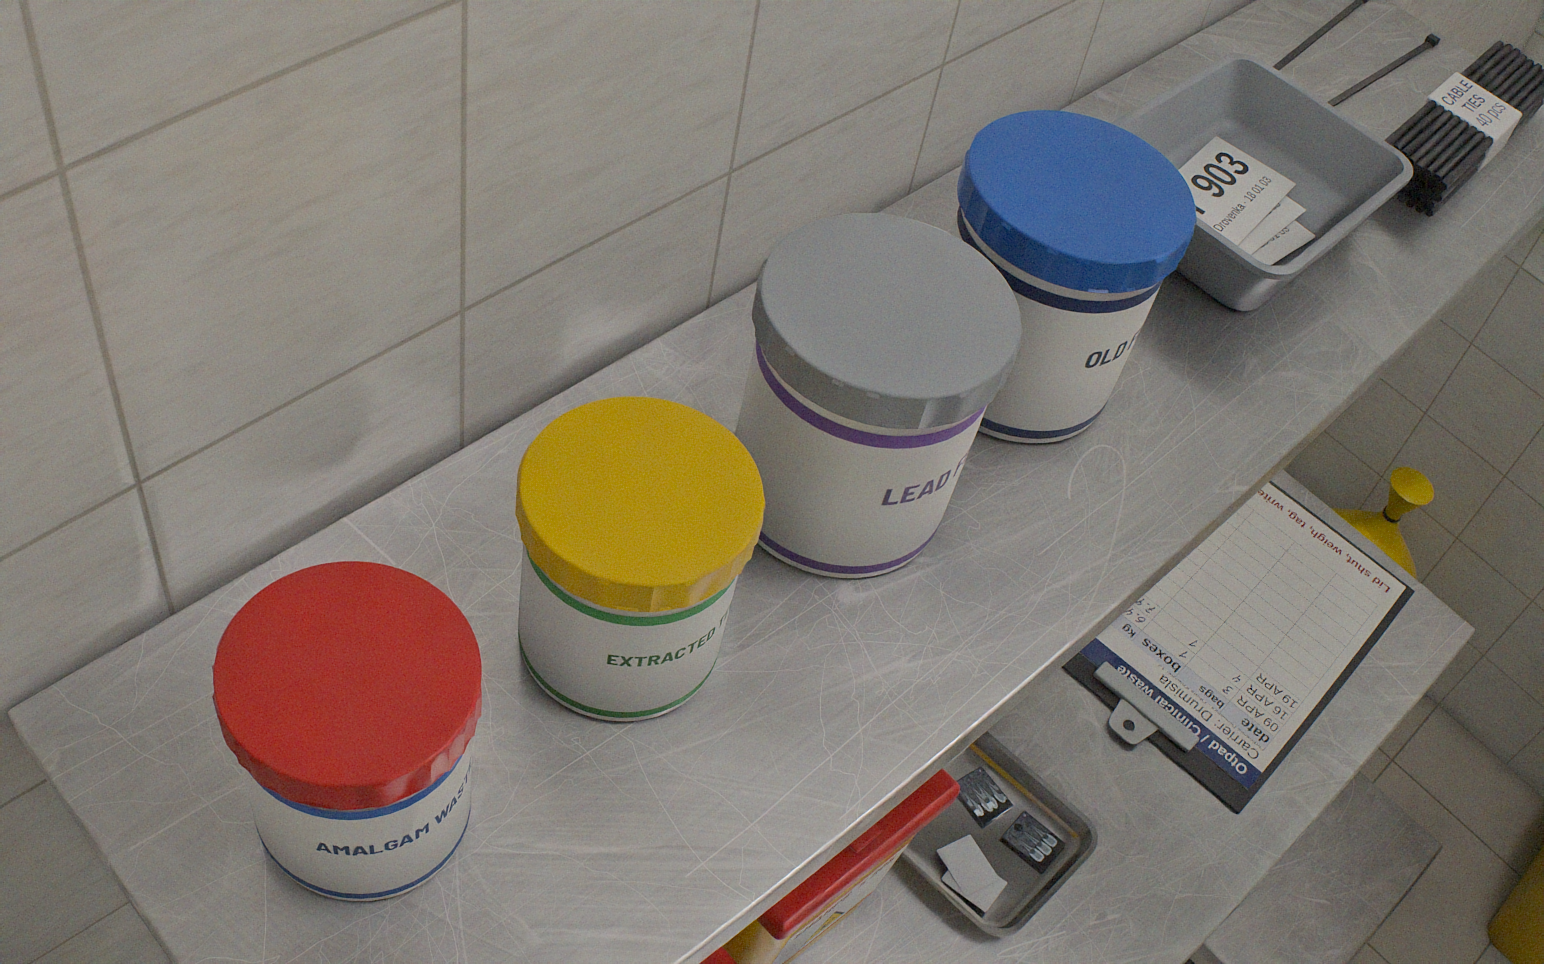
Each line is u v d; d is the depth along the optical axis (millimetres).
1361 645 1200
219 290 518
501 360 658
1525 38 1601
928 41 707
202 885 544
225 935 532
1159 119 785
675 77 601
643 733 587
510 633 615
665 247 681
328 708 477
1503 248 789
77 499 542
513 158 571
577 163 599
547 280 640
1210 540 1270
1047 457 677
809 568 631
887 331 557
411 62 503
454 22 503
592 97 577
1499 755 2155
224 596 624
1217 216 778
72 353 493
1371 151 771
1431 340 1950
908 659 609
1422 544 2120
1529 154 843
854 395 544
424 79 513
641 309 703
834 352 549
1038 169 619
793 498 605
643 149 620
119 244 475
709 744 584
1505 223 798
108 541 569
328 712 476
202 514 595
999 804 1111
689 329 723
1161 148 804
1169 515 657
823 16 638
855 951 1044
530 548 531
